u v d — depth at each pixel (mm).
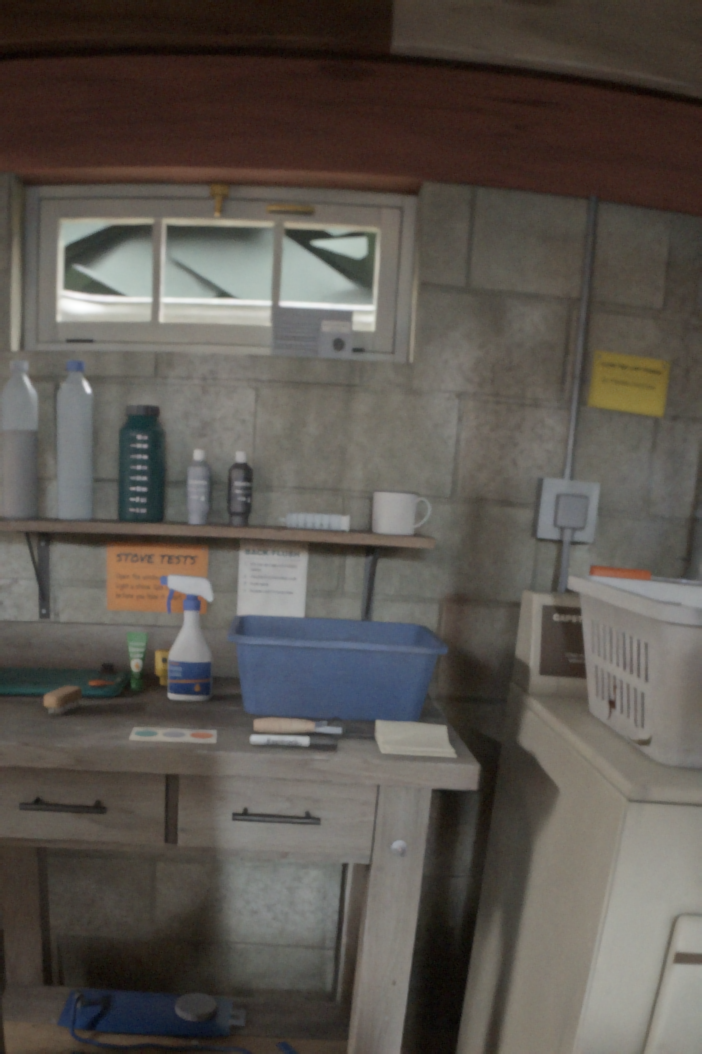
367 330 1796
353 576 1890
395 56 1555
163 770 1412
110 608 1927
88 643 1919
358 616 1921
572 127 1543
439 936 2188
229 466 1816
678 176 1564
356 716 1622
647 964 1242
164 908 2184
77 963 2247
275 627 1823
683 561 1850
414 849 1510
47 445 1810
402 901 1545
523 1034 1561
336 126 1566
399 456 1798
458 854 2109
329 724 1506
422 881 2137
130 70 1533
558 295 1669
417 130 1562
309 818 1454
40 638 1918
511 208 1612
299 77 1532
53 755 1409
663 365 1703
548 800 1492
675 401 1731
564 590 1783
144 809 1501
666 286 1654
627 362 1706
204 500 1731
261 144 1583
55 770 1481
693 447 1763
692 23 1375
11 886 1993
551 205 1605
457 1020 2272
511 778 1733
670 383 1719
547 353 1711
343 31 1427
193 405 1775
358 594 1910
